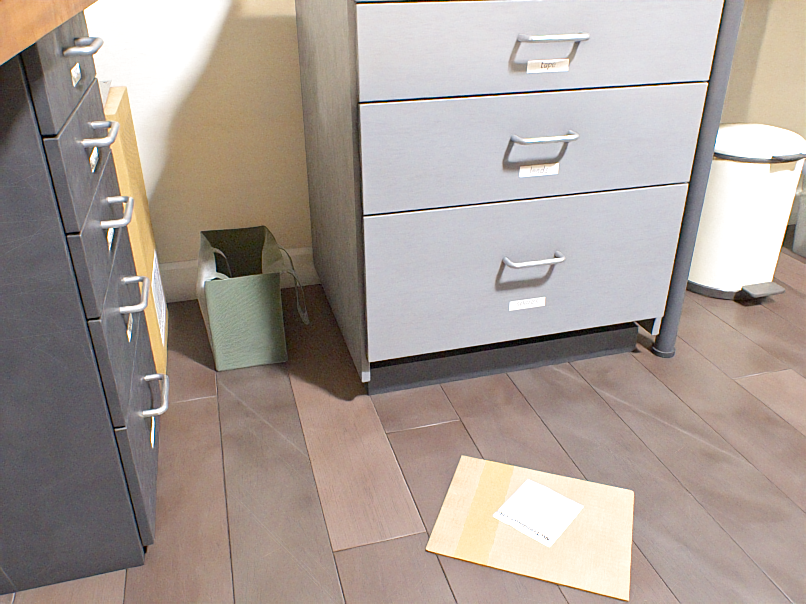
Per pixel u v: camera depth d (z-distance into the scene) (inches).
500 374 54.75
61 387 32.11
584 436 47.83
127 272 41.95
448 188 43.99
